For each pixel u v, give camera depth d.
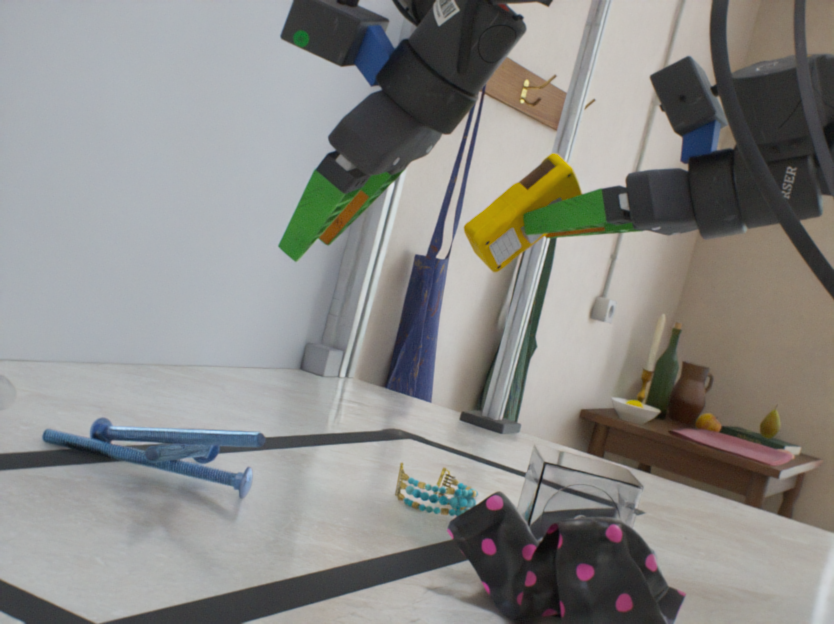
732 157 0.953
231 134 1.493
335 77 1.653
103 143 1.311
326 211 0.834
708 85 0.972
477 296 3.107
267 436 1.229
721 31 0.584
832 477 4.376
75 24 1.236
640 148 3.855
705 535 1.307
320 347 1.744
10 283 1.248
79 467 0.932
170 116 1.391
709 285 4.584
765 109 0.909
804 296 4.446
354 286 1.772
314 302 1.747
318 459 1.183
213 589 0.738
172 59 1.371
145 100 1.350
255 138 1.536
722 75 0.572
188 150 1.432
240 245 1.564
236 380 1.518
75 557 0.731
